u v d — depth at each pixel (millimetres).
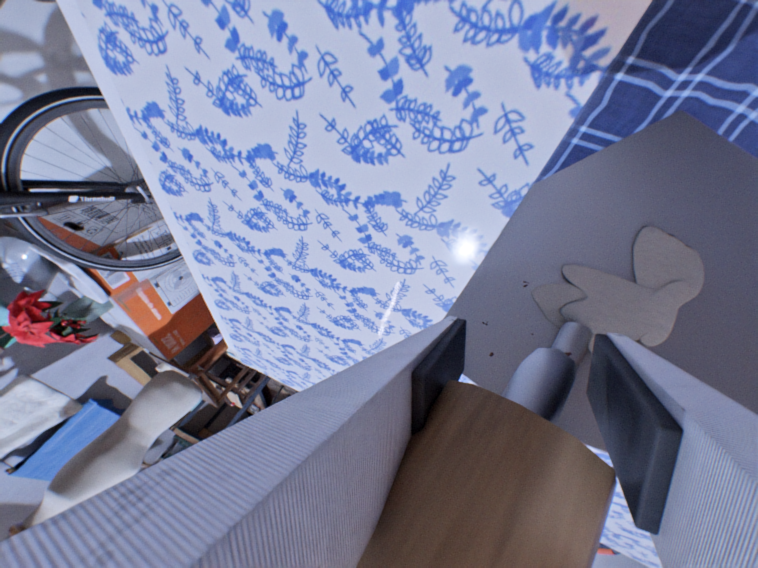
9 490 1582
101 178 1231
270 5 180
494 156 189
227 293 497
